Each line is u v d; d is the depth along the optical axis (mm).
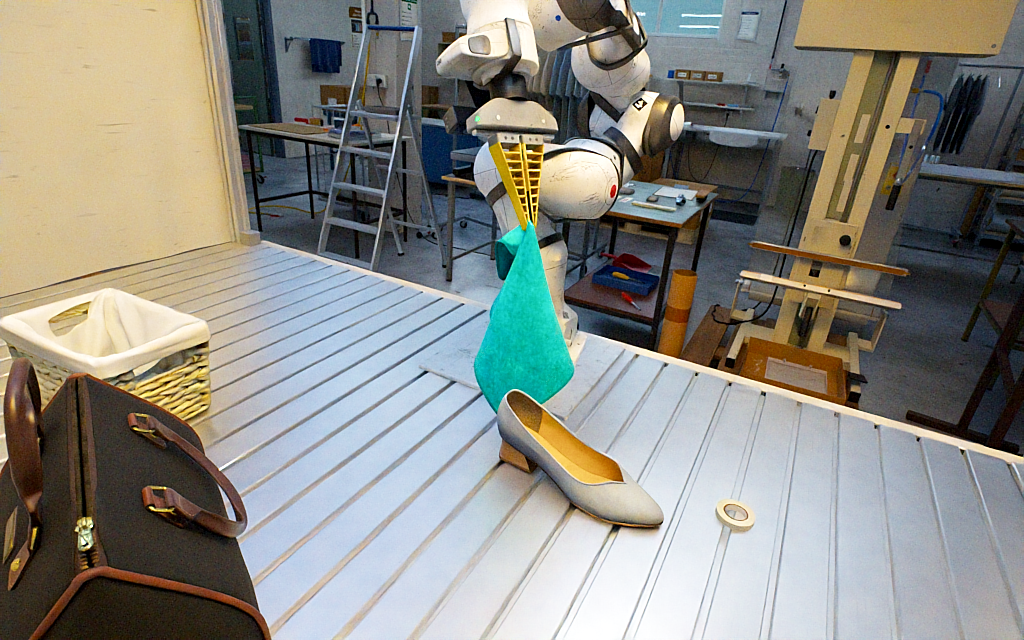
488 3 681
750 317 3206
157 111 1331
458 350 1051
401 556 618
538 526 672
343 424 833
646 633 552
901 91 2324
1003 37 2084
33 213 1168
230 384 921
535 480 751
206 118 1432
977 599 616
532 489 748
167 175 1388
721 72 6808
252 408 853
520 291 737
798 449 850
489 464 770
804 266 2701
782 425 907
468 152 3599
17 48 1082
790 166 6845
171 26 1305
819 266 2668
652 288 3253
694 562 637
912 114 2856
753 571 631
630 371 1039
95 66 1194
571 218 889
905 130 2360
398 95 4491
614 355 1075
